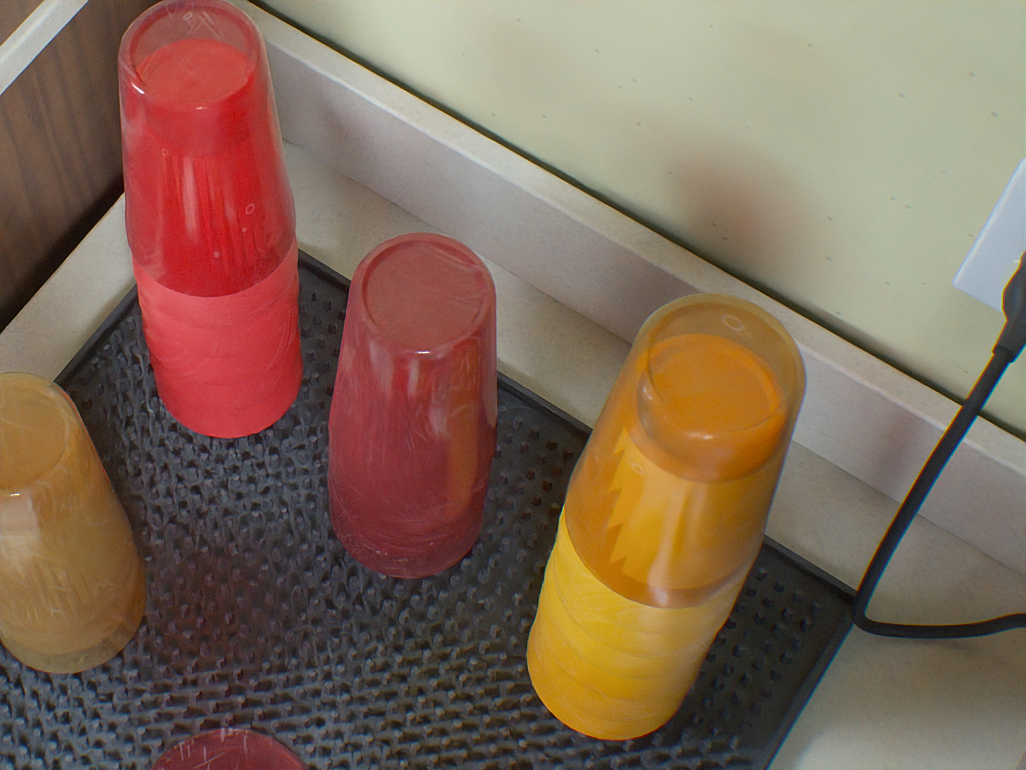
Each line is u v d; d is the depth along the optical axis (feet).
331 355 3.740
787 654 3.376
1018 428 3.317
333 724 3.379
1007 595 3.457
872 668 3.401
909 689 3.380
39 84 3.602
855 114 2.965
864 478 3.559
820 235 3.257
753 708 3.342
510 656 3.426
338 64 3.702
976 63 2.718
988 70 2.714
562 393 3.692
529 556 3.518
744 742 3.333
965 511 3.426
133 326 3.780
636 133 3.371
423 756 3.344
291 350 3.517
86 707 3.413
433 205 3.813
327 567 3.524
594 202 3.524
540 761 3.309
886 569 3.491
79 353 3.729
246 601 3.494
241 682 3.423
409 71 3.692
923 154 2.935
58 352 3.783
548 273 3.727
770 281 3.456
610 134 3.424
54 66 3.616
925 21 2.719
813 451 3.604
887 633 3.405
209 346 3.306
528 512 3.529
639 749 3.335
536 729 3.332
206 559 3.542
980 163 2.870
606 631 2.902
